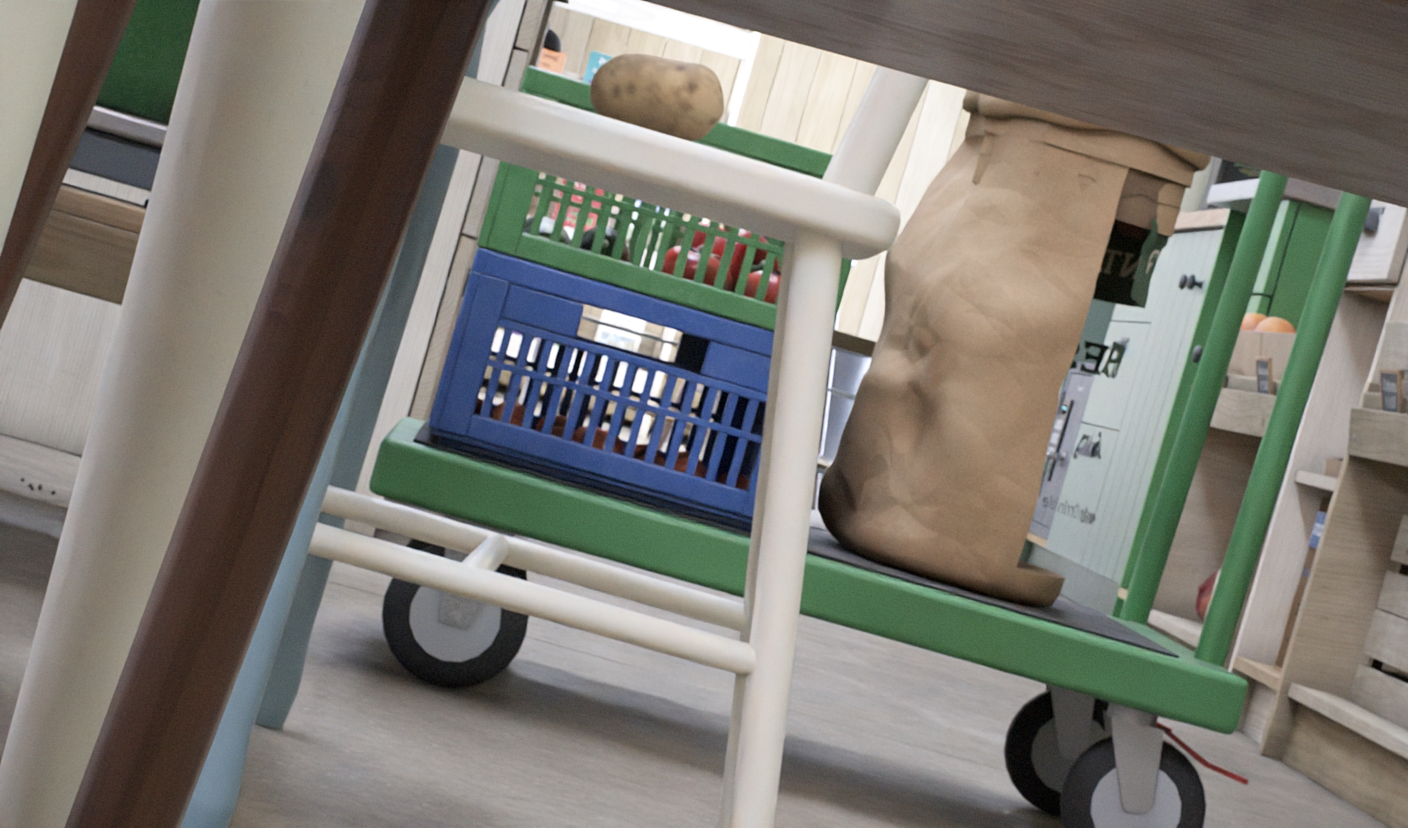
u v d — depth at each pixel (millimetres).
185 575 922
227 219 1043
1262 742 5156
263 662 1985
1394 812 4516
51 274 3023
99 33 596
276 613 1984
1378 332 5521
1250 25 644
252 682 1984
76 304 4458
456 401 3074
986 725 4316
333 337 914
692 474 3092
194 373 1045
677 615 4638
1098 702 3498
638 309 3081
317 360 914
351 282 912
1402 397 4884
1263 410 5717
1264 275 6417
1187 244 7950
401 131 907
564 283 3076
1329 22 611
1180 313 7798
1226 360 3503
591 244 3159
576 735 3043
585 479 3097
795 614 2160
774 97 11766
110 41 600
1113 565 7737
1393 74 656
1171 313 7903
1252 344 6022
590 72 11415
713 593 5234
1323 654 5146
